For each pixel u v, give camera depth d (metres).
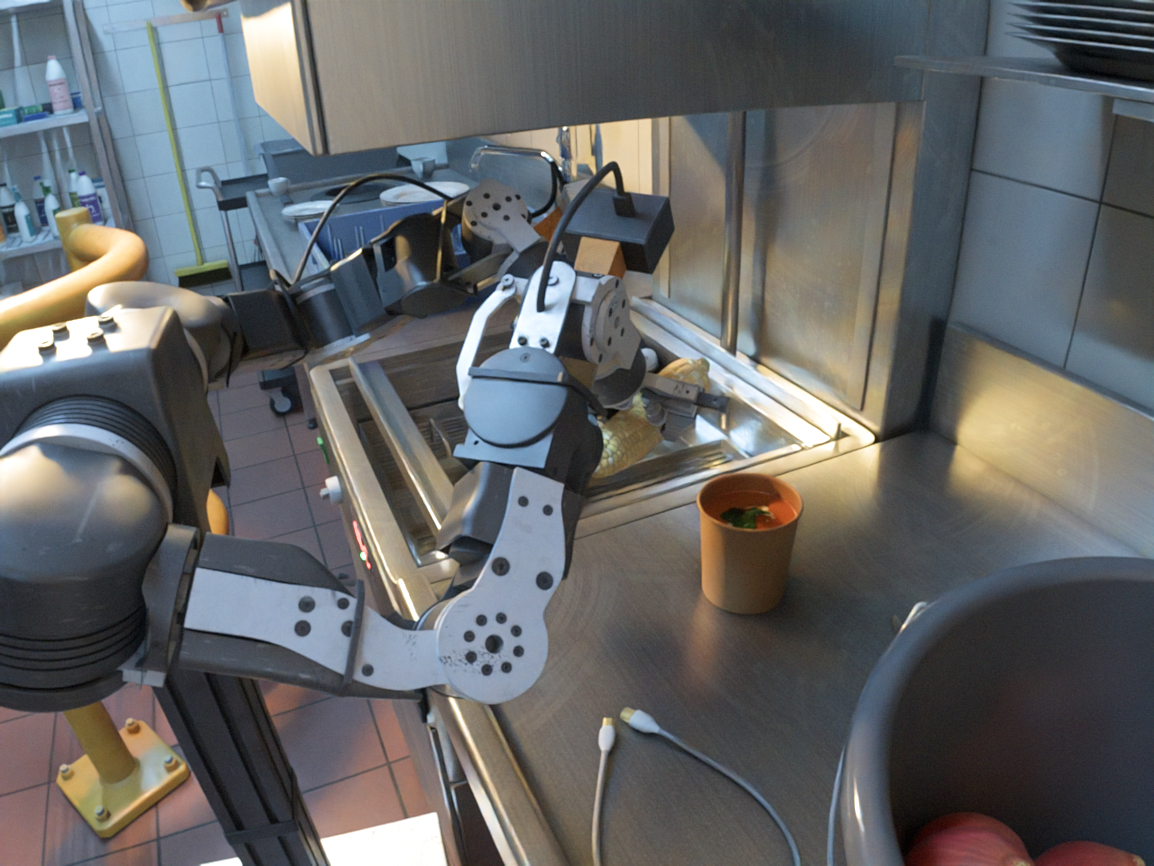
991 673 0.419
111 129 3.476
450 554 0.448
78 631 0.329
